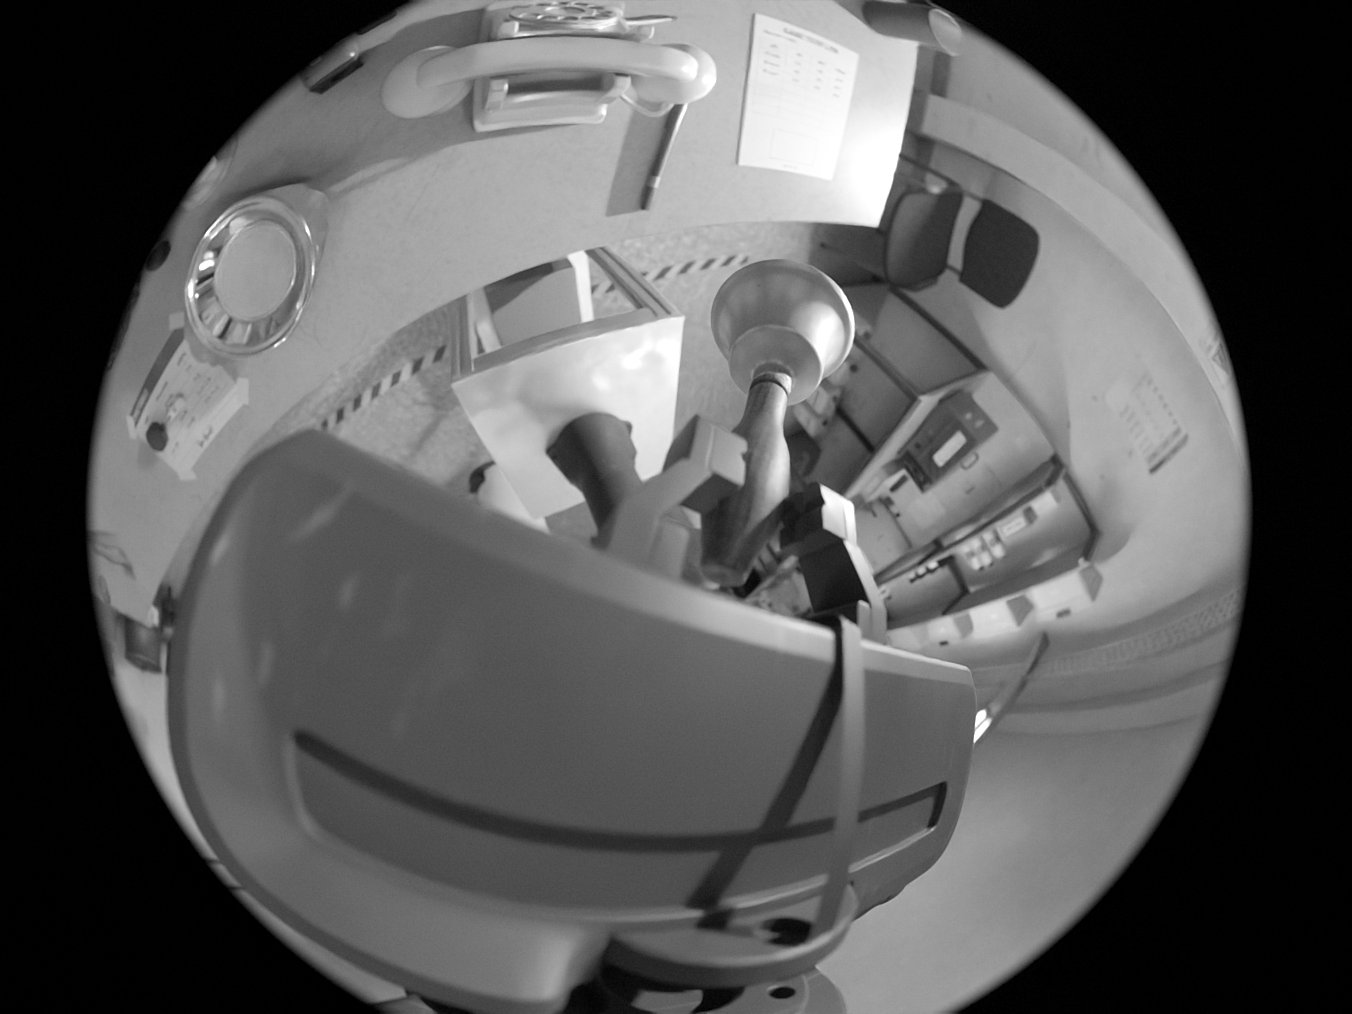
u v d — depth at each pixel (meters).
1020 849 0.457
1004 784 0.989
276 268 0.111
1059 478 0.854
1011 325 0.926
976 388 1.206
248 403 0.178
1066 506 0.964
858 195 0.299
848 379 1.695
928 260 0.902
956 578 1.841
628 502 0.061
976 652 1.814
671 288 1.226
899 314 1.537
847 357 1.572
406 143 0.105
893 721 0.058
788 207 0.306
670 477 0.068
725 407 2.127
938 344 1.398
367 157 0.093
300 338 0.183
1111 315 0.388
